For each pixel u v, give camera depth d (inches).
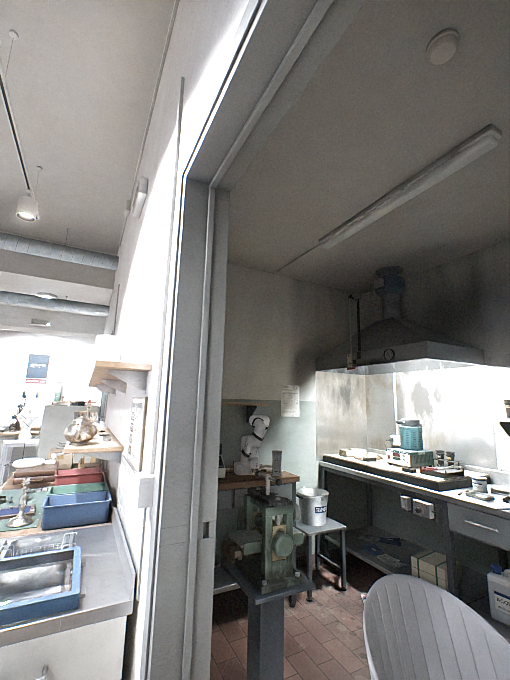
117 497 65.21
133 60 77.92
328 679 67.43
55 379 219.75
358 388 139.50
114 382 70.88
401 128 59.92
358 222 86.21
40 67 80.13
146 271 62.67
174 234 40.45
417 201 81.13
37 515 62.78
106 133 99.56
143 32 71.93
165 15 68.65
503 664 40.65
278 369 122.88
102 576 42.03
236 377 114.45
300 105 55.81
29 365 214.16
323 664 71.29
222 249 40.30
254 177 73.95
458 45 45.95
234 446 110.17
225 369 113.01
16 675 31.84
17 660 32.04
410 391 121.56
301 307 132.47
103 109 91.32
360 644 77.52
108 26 70.94
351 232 90.59
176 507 33.20
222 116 30.92
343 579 100.24
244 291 121.35
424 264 116.94
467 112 56.34
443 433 108.85
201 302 37.93
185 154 39.67
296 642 77.65
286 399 122.28
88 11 68.28
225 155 35.81
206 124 33.02
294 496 96.48
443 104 54.96
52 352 221.38
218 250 40.02
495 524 70.70
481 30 44.06
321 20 22.99
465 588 85.36
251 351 118.79
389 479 96.24
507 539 68.49
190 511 33.76
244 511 51.11
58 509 57.15
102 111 91.97
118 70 80.38
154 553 32.54
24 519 58.04
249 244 105.38
